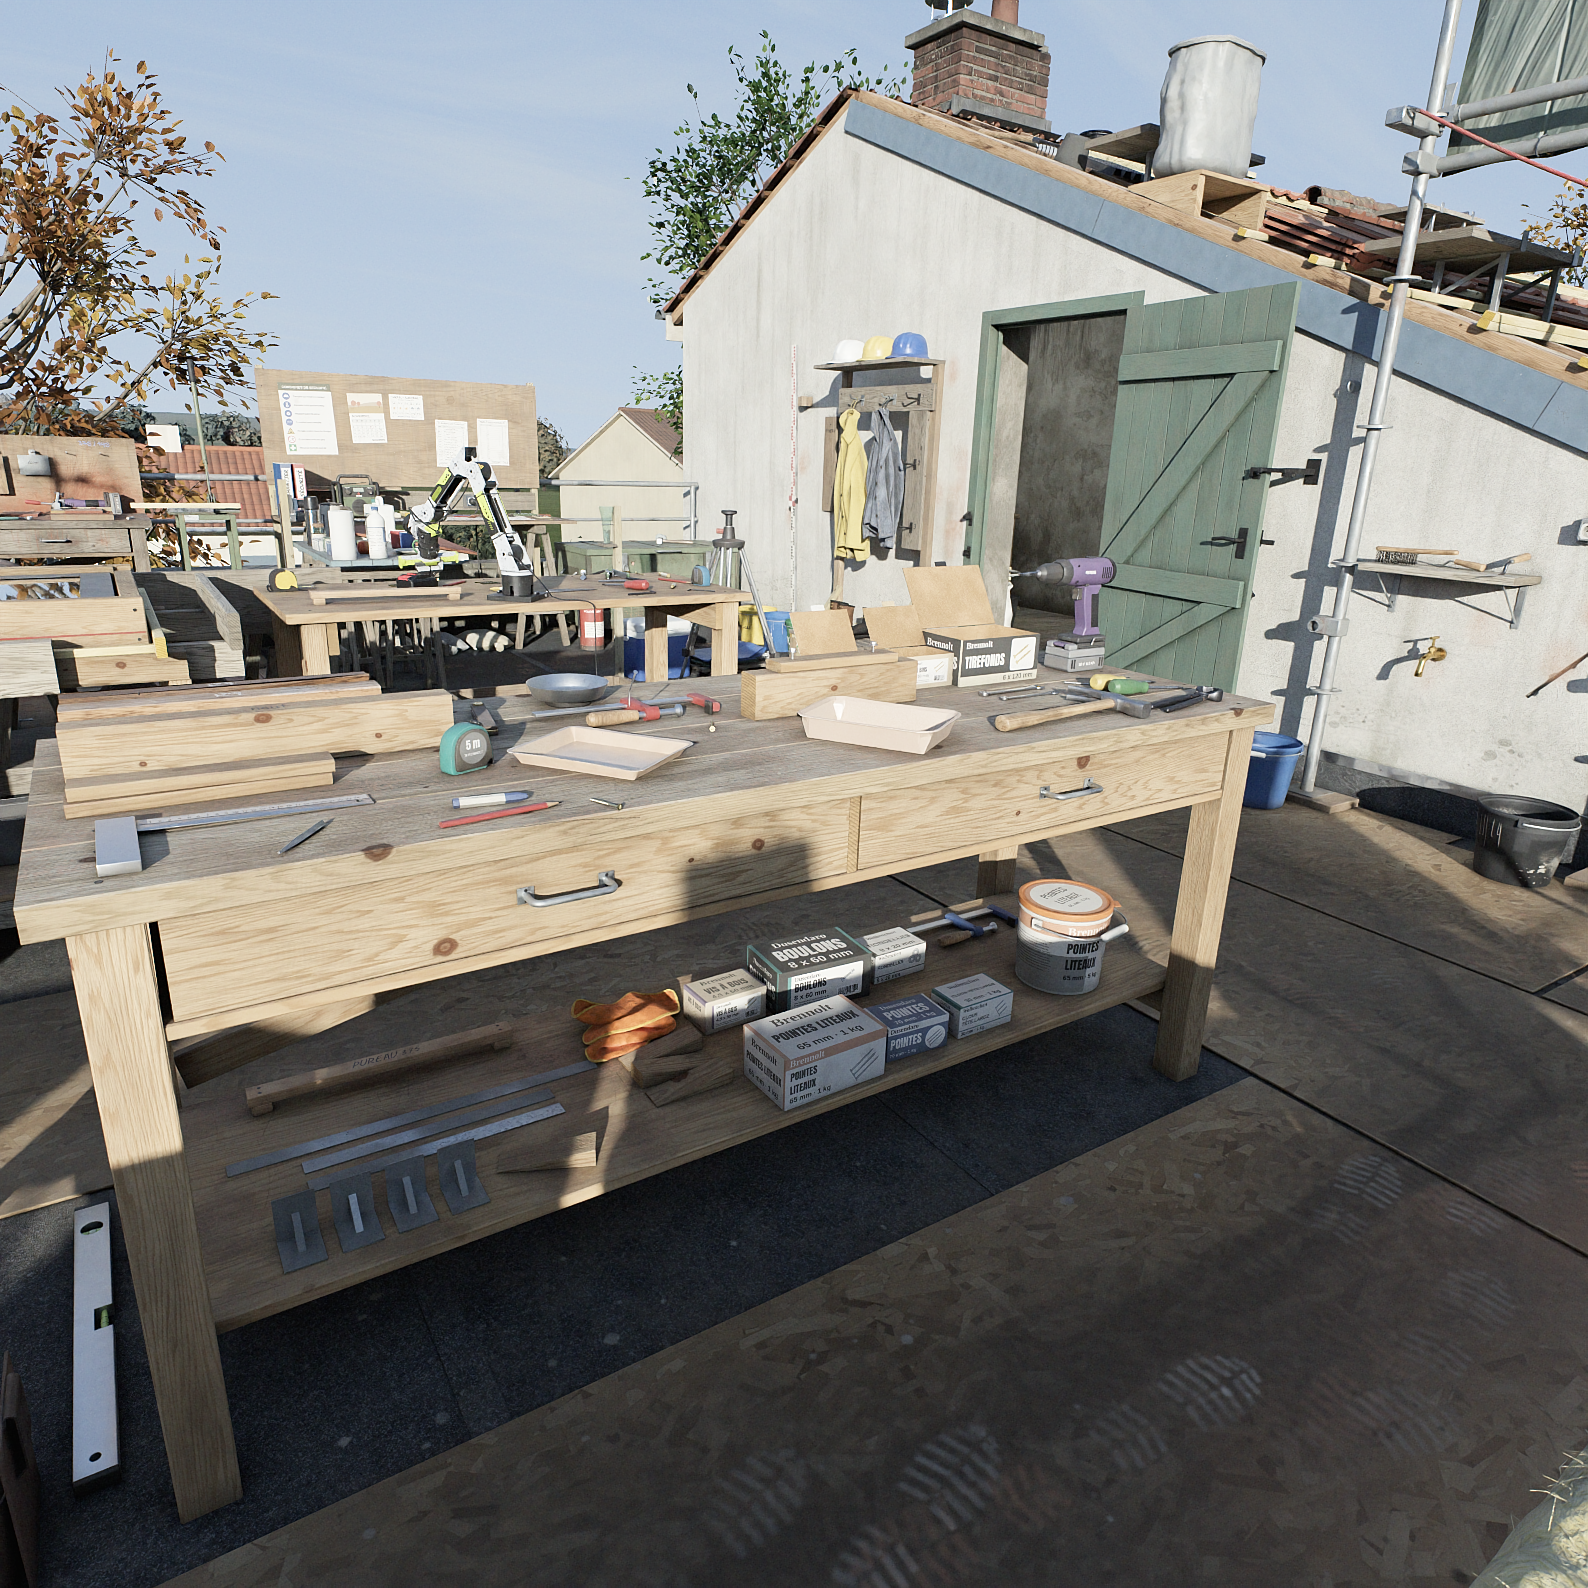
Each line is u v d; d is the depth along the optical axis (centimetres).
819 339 691.0
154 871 111.7
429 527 329.0
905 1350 158.5
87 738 135.8
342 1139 168.7
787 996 209.0
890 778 159.4
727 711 189.4
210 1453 130.1
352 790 139.8
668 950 283.2
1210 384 442.6
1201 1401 151.4
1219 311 434.7
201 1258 122.9
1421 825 407.4
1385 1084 231.9
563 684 196.7
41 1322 159.5
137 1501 133.2
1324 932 307.7
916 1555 128.8
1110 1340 161.4
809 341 700.6
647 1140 171.2
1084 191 496.8
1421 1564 129.8
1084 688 203.3
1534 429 356.7
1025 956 225.2
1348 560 403.2
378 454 681.5
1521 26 344.1
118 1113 113.5
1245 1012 260.7
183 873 111.5
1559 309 458.4
